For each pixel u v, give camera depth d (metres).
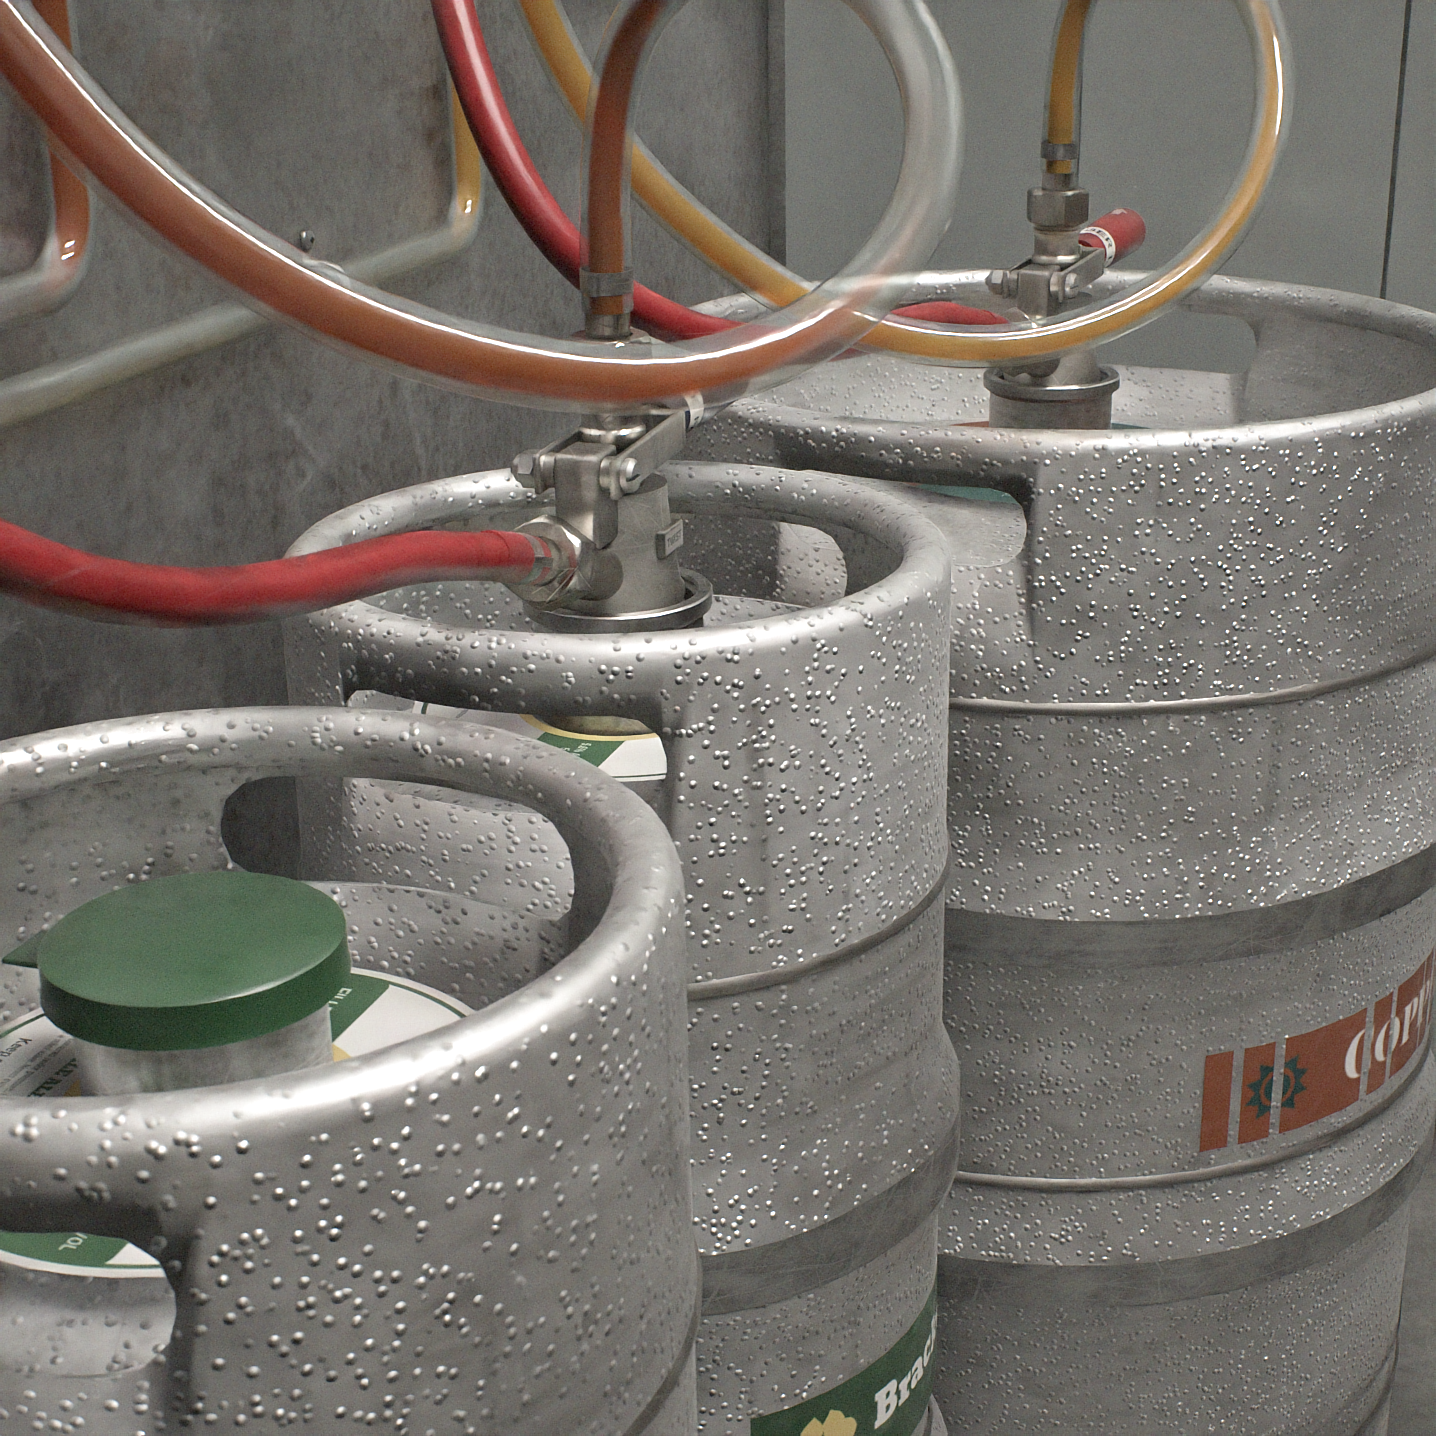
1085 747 0.912
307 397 0.891
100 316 0.749
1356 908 0.970
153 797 0.608
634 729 0.741
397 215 0.951
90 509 0.754
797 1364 0.748
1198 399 1.231
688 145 1.297
